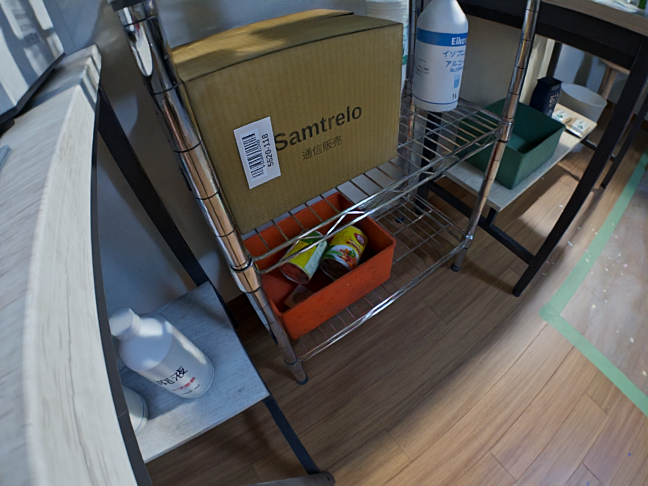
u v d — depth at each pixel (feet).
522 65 1.420
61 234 0.220
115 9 0.460
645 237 2.849
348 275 1.890
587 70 4.724
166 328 1.292
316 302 1.896
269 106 0.957
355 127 1.229
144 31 0.510
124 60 1.188
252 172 1.076
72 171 0.307
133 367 1.175
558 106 3.593
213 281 2.451
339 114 1.141
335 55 0.965
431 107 1.783
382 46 1.042
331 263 2.172
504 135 1.762
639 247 2.770
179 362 1.331
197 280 2.098
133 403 1.405
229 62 0.817
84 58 0.765
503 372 2.197
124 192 1.586
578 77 4.598
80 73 0.582
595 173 1.524
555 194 3.502
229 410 1.536
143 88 1.325
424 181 1.510
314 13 1.257
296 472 1.883
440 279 2.877
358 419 2.117
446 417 2.039
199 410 1.538
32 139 0.328
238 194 1.104
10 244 0.178
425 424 2.029
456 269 2.897
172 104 0.644
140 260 1.915
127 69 1.222
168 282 2.175
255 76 0.865
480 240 3.138
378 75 1.123
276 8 1.439
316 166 1.242
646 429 1.566
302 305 1.821
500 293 2.689
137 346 1.164
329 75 1.004
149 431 1.449
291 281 2.398
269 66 0.868
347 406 2.193
